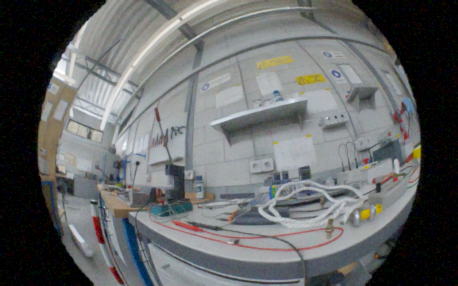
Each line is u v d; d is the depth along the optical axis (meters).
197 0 0.870
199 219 0.329
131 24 0.833
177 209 0.386
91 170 2.869
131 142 2.189
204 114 1.223
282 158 0.782
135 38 1.292
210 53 1.604
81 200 1.526
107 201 0.352
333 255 0.061
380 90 0.348
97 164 3.267
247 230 0.223
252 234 0.188
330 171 0.604
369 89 0.373
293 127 0.795
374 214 0.056
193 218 0.338
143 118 2.110
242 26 1.547
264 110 0.736
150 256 0.239
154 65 2.289
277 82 0.931
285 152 0.782
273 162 0.808
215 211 0.447
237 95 1.089
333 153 0.618
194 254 0.141
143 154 1.705
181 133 1.243
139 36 1.262
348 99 0.577
